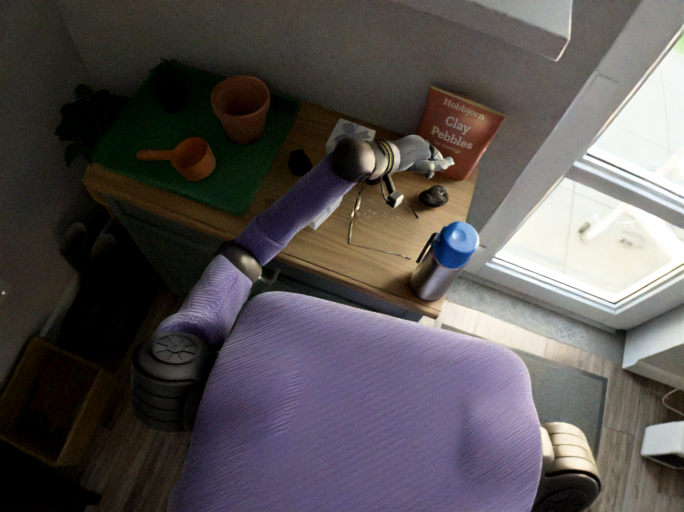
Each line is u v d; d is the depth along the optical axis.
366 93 1.007
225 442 0.457
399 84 0.949
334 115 1.087
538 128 0.909
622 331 1.808
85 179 0.955
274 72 1.047
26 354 1.395
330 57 0.950
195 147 0.975
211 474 0.437
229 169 0.993
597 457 1.575
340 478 0.448
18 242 1.261
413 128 1.051
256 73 1.070
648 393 1.698
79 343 1.595
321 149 1.040
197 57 1.086
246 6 0.898
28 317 1.414
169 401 0.498
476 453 0.471
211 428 0.465
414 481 0.454
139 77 1.236
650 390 1.703
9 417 1.372
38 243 1.355
